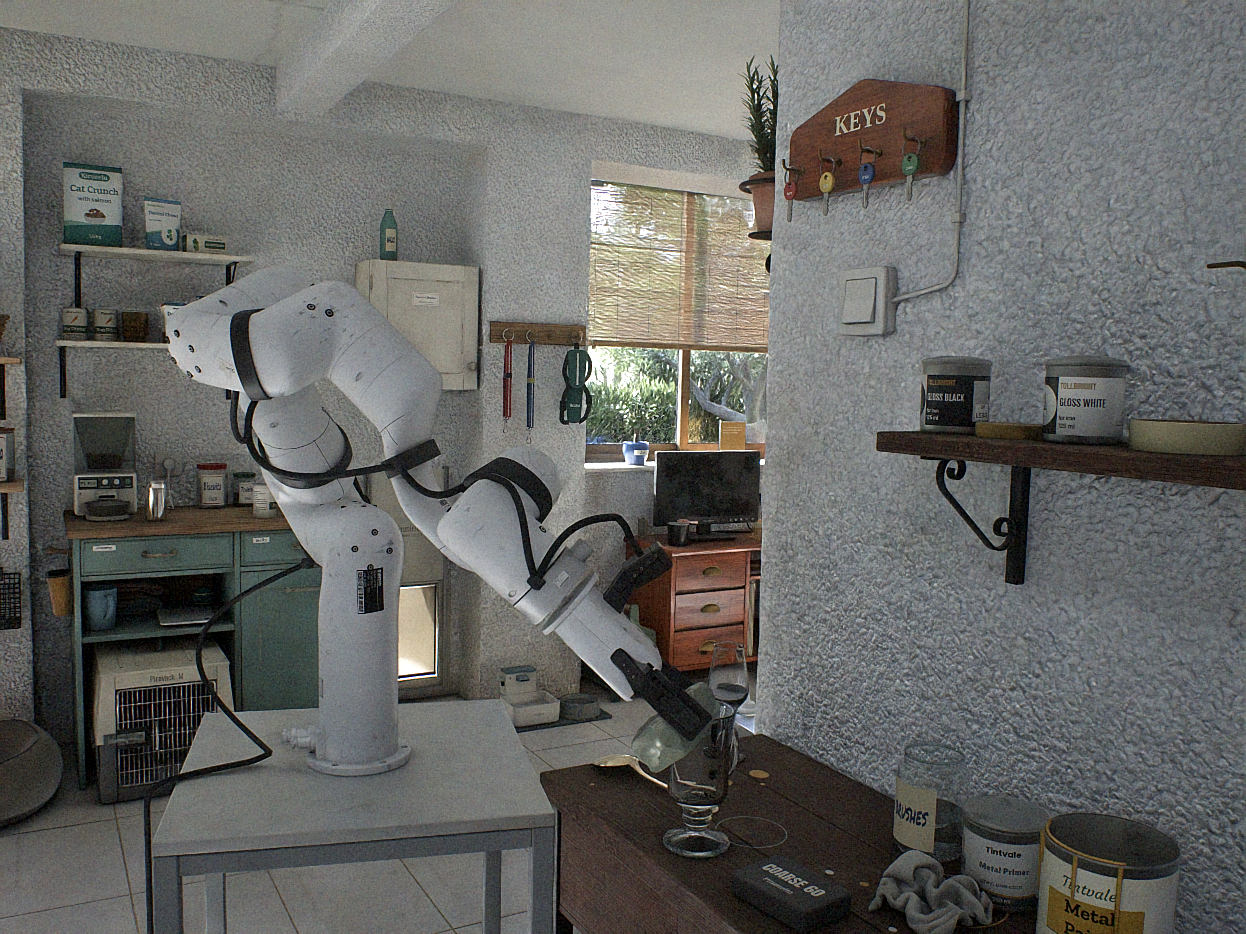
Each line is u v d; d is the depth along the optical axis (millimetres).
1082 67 1028
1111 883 830
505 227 4008
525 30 3124
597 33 3139
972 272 1156
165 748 3474
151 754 3419
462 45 3284
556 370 4165
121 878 2664
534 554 961
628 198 4699
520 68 3521
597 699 4082
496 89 3788
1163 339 960
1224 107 903
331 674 1239
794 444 1433
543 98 3900
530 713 3906
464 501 958
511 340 3990
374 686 1244
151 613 3522
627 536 988
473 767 1268
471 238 4102
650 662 952
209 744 1318
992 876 989
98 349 3567
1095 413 911
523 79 3651
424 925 2488
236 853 1063
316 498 1209
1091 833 931
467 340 3992
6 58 3161
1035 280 1083
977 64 1143
